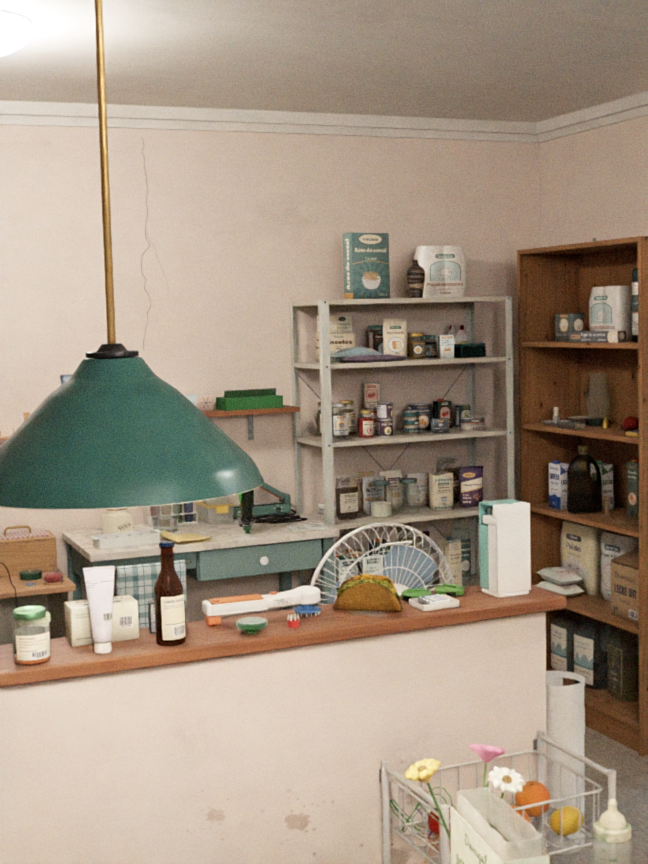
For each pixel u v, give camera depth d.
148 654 2.288
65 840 2.289
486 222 5.508
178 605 2.328
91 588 2.285
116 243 4.853
